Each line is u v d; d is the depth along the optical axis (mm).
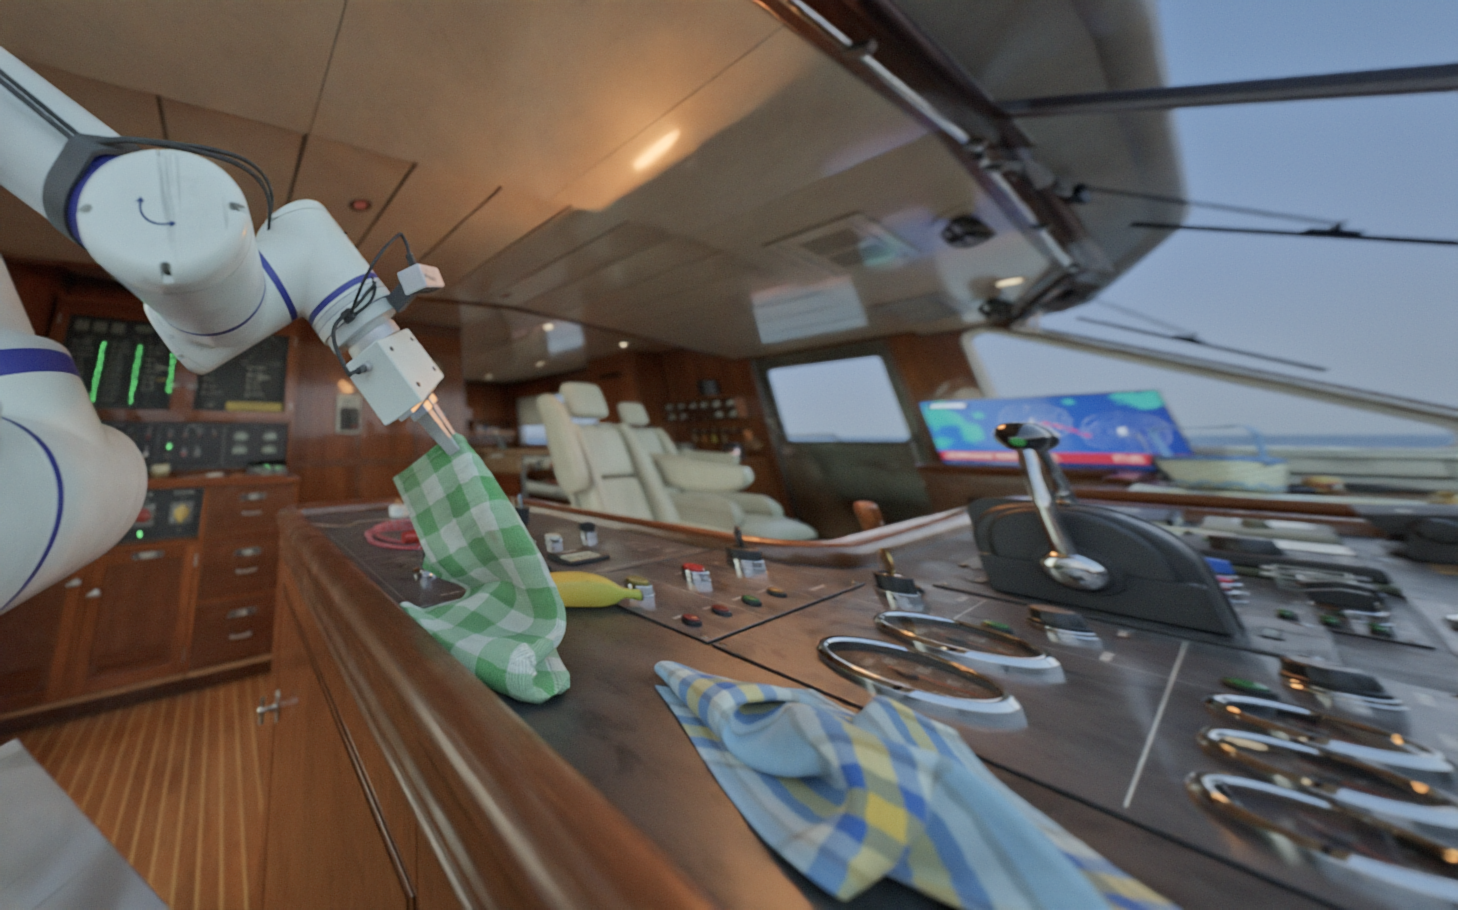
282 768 622
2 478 230
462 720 213
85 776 1243
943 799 164
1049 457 457
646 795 193
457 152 1061
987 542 448
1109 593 380
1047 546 410
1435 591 438
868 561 539
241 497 1867
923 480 2380
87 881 222
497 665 275
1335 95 677
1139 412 1920
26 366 332
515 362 4787
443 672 253
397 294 413
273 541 1875
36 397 326
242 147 1049
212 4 665
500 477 4389
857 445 2932
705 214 1464
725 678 274
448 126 968
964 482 2233
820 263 1789
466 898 202
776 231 1577
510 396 6480
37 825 255
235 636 1688
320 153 1090
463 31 737
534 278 2123
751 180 1264
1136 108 831
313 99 868
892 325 2620
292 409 2349
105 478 342
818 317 2559
